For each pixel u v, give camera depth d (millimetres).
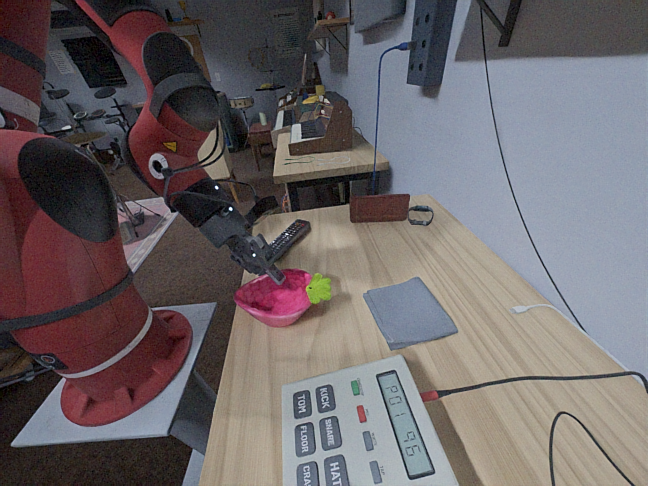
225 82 3994
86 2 261
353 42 1449
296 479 246
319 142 1197
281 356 385
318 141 1194
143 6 280
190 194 357
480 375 337
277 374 363
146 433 350
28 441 356
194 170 392
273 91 4143
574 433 279
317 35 1979
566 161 377
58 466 900
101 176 321
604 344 360
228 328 1317
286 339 408
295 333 416
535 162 427
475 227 605
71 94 3869
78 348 318
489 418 297
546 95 393
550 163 401
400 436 257
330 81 2460
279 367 371
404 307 426
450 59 611
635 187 302
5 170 261
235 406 334
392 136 1053
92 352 331
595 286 361
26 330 289
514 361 347
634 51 287
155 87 290
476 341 376
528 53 413
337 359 373
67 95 3871
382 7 855
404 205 632
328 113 1336
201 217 395
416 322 400
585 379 319
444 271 499
